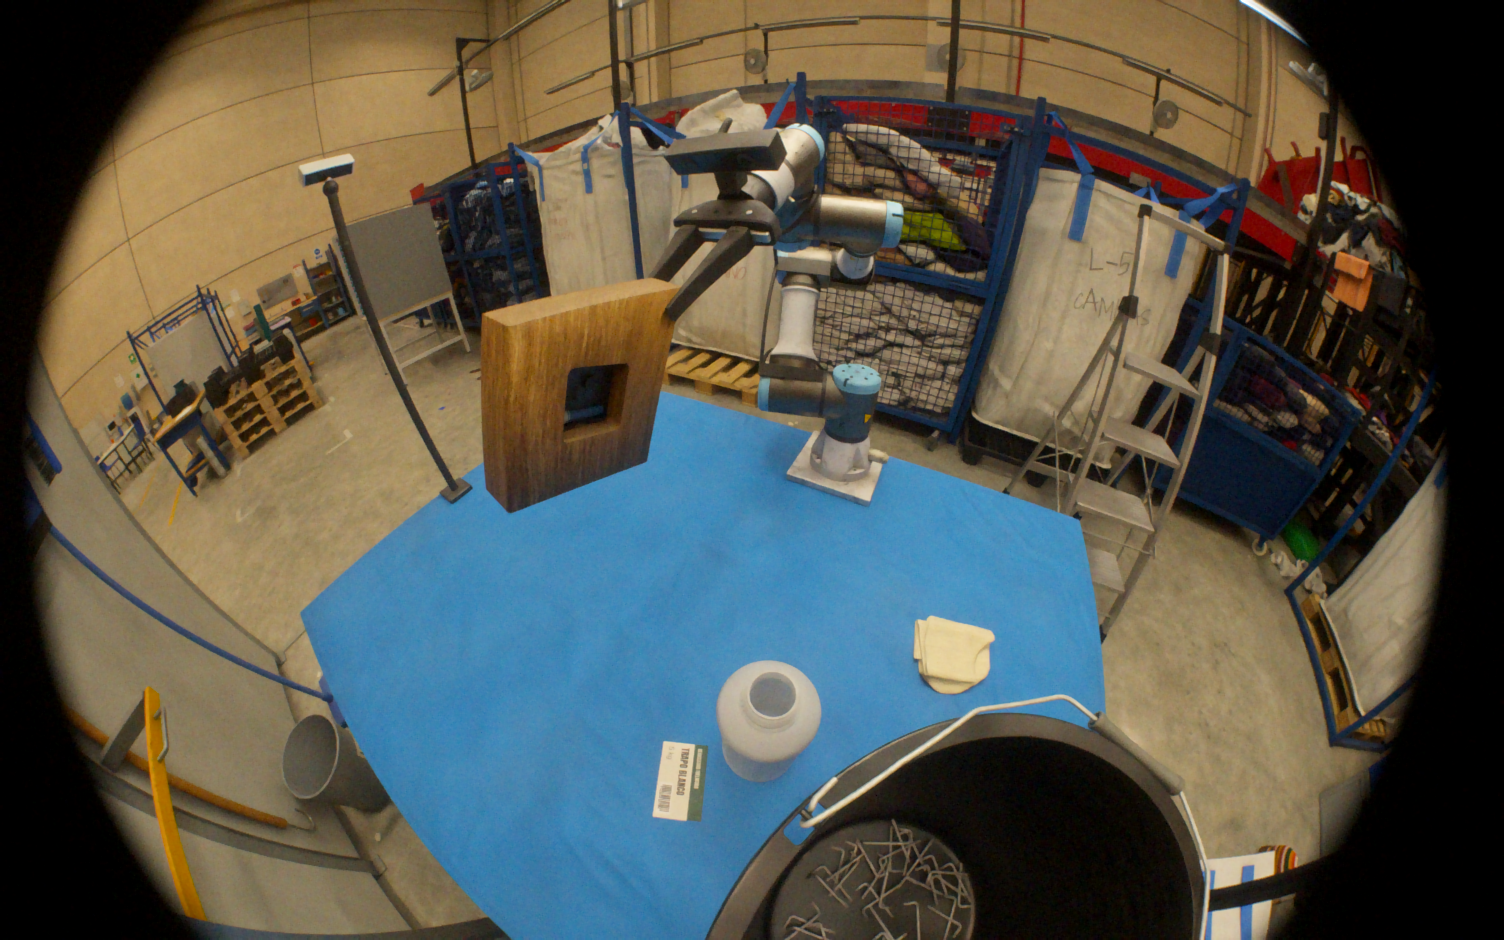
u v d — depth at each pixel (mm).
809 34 4643
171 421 1451
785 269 628
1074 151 993
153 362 1393
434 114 6455
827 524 670
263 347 2670
